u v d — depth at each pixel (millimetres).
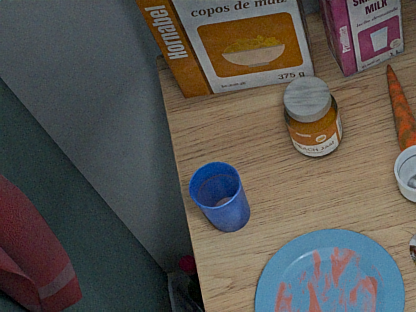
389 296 1021
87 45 1182
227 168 1038
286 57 1114
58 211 1281
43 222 942
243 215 1067
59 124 1326
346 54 1114
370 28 1087
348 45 1099
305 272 1054
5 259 862
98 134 1375
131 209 1616
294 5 1022
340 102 1147
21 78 1209
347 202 1090
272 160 1124
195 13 1014
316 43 1186
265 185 1111
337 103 1147
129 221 1656
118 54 1214
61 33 1148
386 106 1137
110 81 1263
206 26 1038
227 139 1143
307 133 1087
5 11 1087
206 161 1133
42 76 1216
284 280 1047
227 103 1164
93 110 1315
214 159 1133
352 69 1149
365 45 1114
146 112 1354
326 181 1104
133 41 1198
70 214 1335
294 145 1112
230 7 1012
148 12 1004
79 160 1427
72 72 1224
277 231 1085
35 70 1201
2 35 1124
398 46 1148
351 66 1142
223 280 1067
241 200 1036
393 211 1079
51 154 1323
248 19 1035
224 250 1082
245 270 1069
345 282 1044
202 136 1148
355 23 1065
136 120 1366
